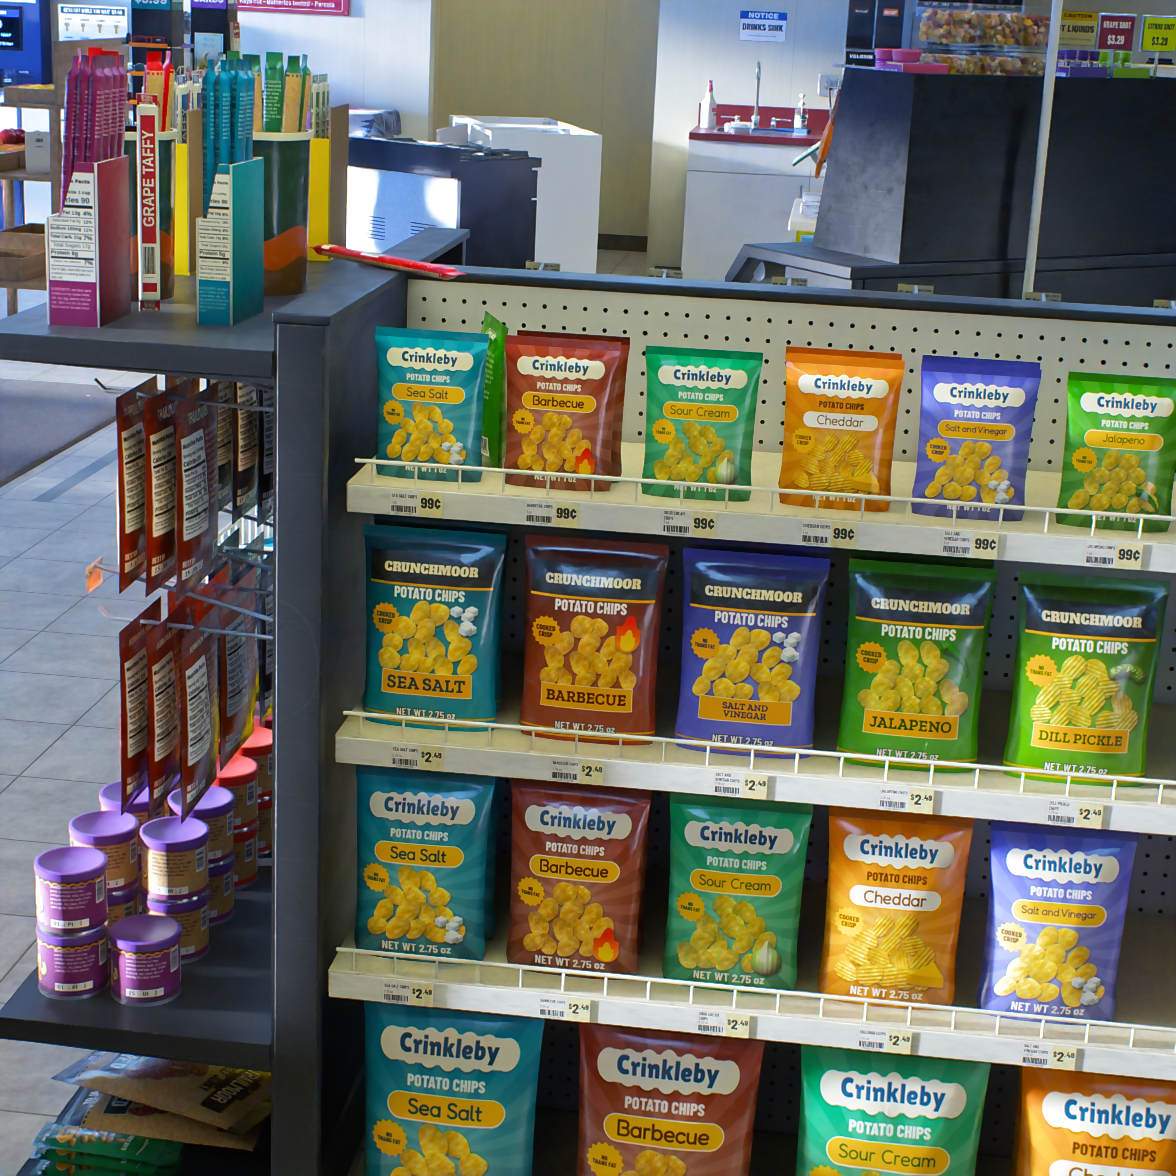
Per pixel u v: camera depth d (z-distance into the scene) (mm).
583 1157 2519
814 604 2333
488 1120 2505
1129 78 4821
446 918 2454
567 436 2338
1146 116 4880
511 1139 2515
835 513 2311
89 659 5102
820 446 2307
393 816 2440
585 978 2459
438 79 13308
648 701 2384
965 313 2584
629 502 2318
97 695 4854
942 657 2317
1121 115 4837
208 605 2578
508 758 2369
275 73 2629
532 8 13120
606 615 2354
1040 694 2313
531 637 2379
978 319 2529
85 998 2555
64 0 12020
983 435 2282
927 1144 2443
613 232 13438
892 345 2550
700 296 2619
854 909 2390
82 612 5468
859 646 2332
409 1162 2528
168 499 2359
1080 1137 2424
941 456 2294
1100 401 2265
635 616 2353
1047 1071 2437
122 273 2397
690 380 2310
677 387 2313
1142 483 2272
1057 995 2383
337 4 11826
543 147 10965
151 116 2386
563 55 13175
